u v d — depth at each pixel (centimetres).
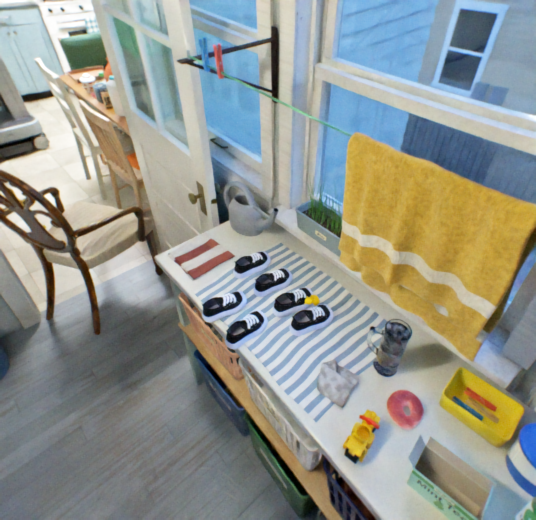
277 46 122.1
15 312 229.0
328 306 128.9
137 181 272.2
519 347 101.0
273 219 146.8
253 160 171.6
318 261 148.5
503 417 106.1
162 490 175.9
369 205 73.6
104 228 227.4
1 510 174.5
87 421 197.8
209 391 204.9
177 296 163.7
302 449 123.6
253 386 137.1
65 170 366.5
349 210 79.4
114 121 271.9
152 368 217.1
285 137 135.0
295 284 139.7
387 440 101.5
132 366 218.3
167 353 223.7
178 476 179.4
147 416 198.4
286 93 125.4
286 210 152.0
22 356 225.0
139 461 184.2
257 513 169.4
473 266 63.6
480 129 92.9
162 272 268.2
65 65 463.6
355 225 80.6
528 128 89.1
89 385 211.1
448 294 72.1
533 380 104.2
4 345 230.5
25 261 279.6
